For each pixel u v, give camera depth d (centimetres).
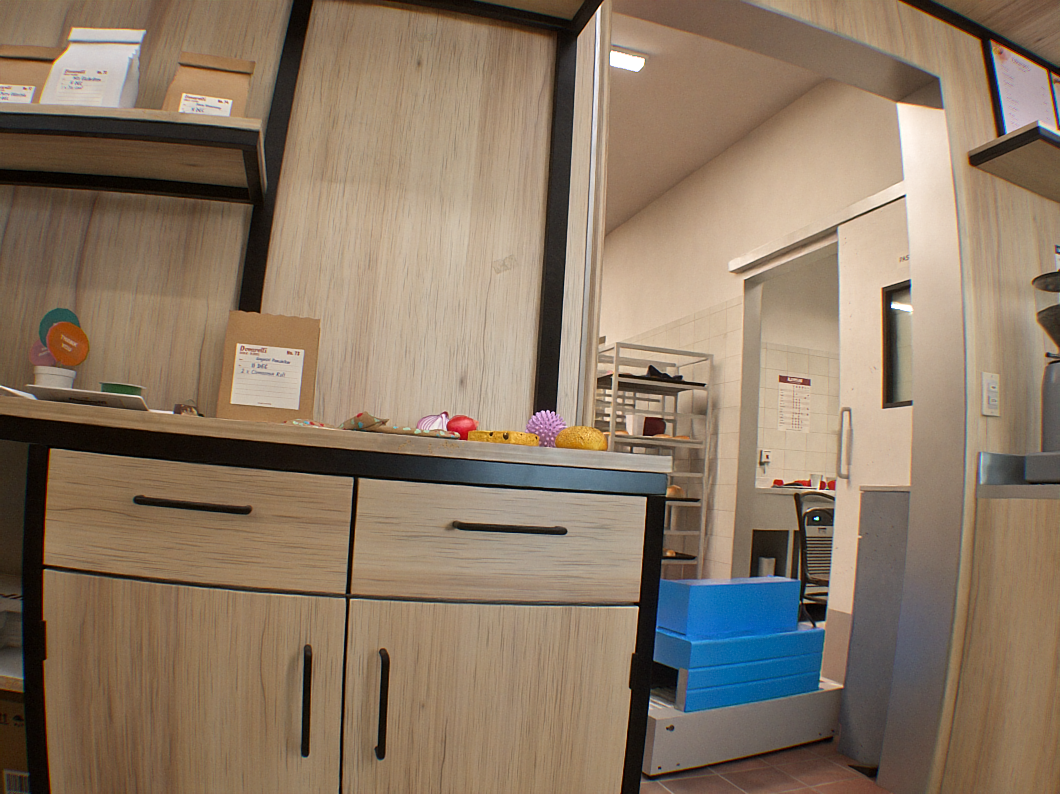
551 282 150.3
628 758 95.9
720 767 211.0
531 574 94.7
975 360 184.0
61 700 77.7
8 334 124.1
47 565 81.3
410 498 91.6
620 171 511.0
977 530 177.9
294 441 87.3
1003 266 191.1
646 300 560.1
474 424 115.3
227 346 121.4
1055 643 146.3
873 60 190.3
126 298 130.9
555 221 151.7
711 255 469.5
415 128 148.4
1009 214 194.4
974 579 176.2
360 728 87.3
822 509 370.2
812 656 231.0
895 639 205.5
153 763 80.0
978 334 185.2
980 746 161.4
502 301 150.0
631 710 96.7
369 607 89.1
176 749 81.0
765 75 363.7
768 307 562.2
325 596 88.5
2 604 91.4
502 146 152.9
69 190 129.1
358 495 90.0
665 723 202.5
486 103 152.9
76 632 79.3
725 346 444.4
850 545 310.5
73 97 107.9
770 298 563.4
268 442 88.9
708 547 439.2
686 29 190.4
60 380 114.7
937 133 193.6
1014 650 158.2
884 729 201.7
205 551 84.6
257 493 86.8
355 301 142.4
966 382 182.1
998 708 158.9
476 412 146.7
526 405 149.5
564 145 153.8
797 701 224.7
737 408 425.2
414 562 91.0
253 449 87.1
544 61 157.3
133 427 82.4
